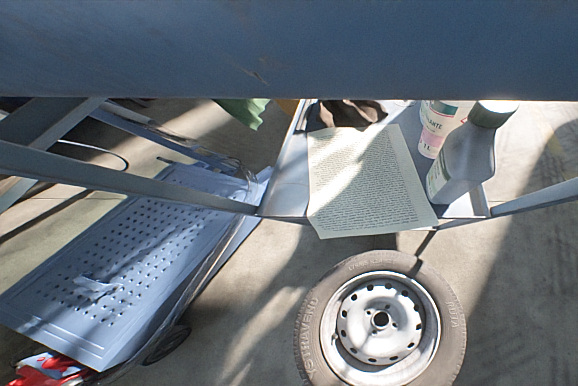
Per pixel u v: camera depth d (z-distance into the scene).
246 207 0.321
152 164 1.039
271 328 0.685
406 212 0.343
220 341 0.665
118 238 0.674
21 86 0.051
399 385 0.500
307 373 0.507
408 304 0.601
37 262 0.787
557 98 0.054
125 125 0.509
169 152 1.081
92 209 0.906
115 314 0.564
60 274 0.658
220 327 0.685
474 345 0.666
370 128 0.467
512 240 0.849
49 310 0.567
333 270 0.638
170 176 0.805
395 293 0.617
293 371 0.628
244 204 0.317
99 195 0.943
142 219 0.710
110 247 0.659
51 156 0.138
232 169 0.839
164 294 0.586
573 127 1.210
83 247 0.658
